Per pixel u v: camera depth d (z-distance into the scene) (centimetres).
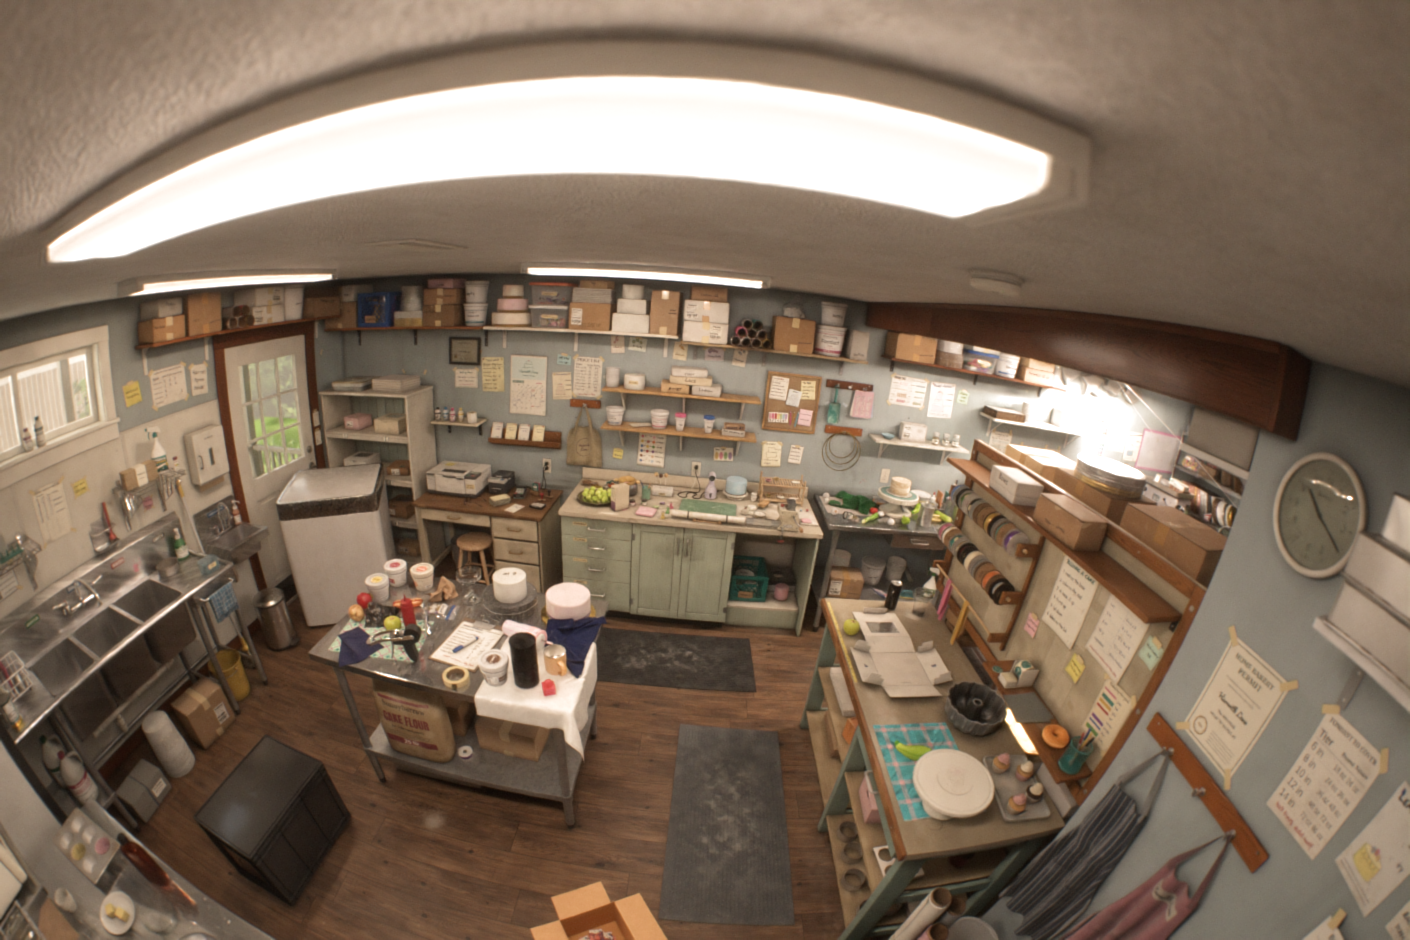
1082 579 142.1
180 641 169.3
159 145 21.9
